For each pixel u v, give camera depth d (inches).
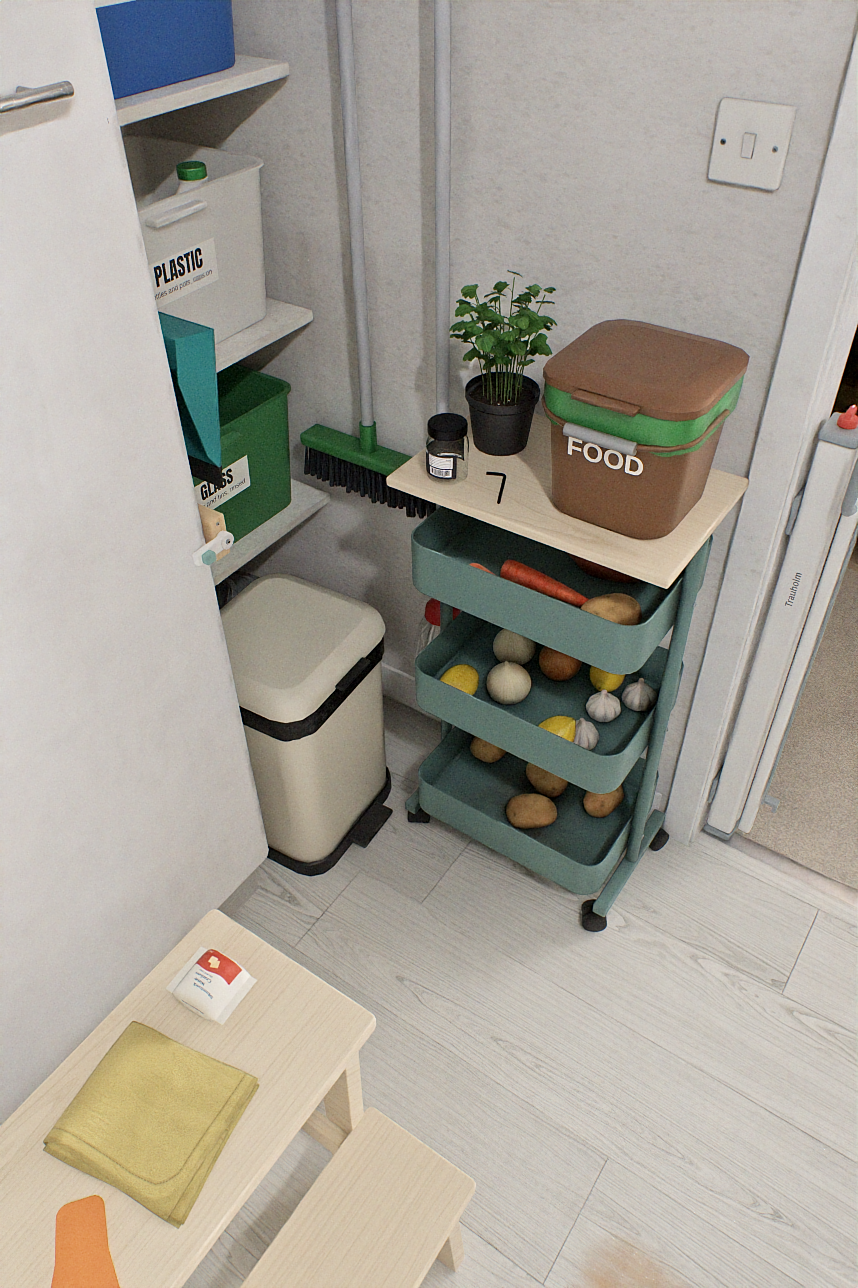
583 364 44.23
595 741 58.88
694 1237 52.38
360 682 64.01
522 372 51.34
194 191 52.21
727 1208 53.42
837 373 48.73
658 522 46.22
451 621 63.88
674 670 54.44
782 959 64.64
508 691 61.14
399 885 69.42
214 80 50.11
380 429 66.25
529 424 52.65
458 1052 60.21
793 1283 50.71
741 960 64.63
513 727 57.80
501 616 52.83
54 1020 51.44
